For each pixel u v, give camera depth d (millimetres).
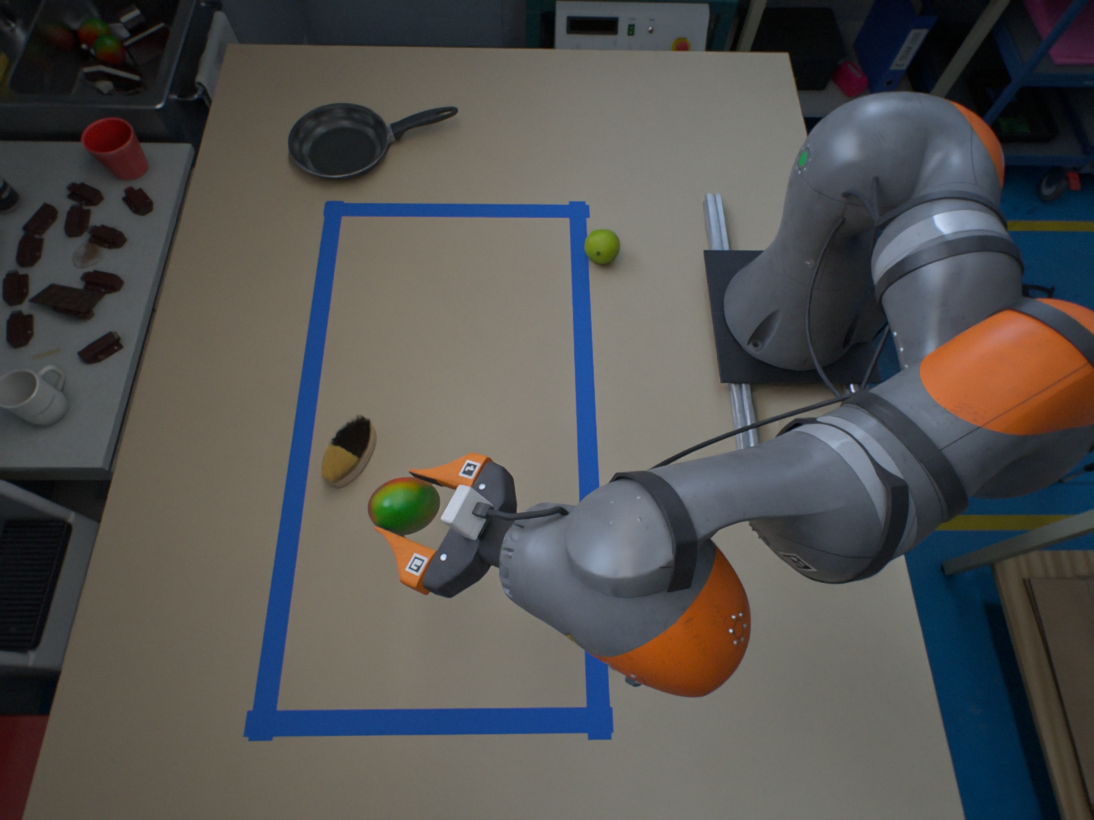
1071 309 538
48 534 1316
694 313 1243
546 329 1220
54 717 940
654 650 473
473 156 1385
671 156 1400
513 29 2732
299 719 947
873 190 797
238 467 1097
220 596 1013
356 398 1154
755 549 1064
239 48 1497
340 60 1490
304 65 1481
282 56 1491
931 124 791
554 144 1405
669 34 1990
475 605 1018
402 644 992
